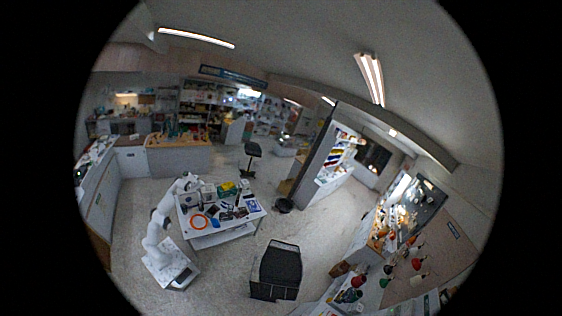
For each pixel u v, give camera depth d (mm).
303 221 2865
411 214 1525
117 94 1075
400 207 2266
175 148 1981
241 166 3855
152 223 472
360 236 2264
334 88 2245
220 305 714
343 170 4176
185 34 744
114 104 1113
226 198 1716
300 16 489
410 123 1337
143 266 504
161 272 433
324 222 3047
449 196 726
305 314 685
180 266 620
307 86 2658
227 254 1517
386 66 615
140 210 1103
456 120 376
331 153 2747
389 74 689
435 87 370
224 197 1702
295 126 8220
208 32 870
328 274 1687
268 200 3085
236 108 4648
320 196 3465
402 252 958
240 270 1361
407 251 881
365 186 6378
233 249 1649
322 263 1914
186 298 560
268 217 2615
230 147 4559
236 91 4321
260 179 3694
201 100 3465
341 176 3961
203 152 2544
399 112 1311
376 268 1297
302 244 2252
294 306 1012
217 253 1447
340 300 794
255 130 6149
